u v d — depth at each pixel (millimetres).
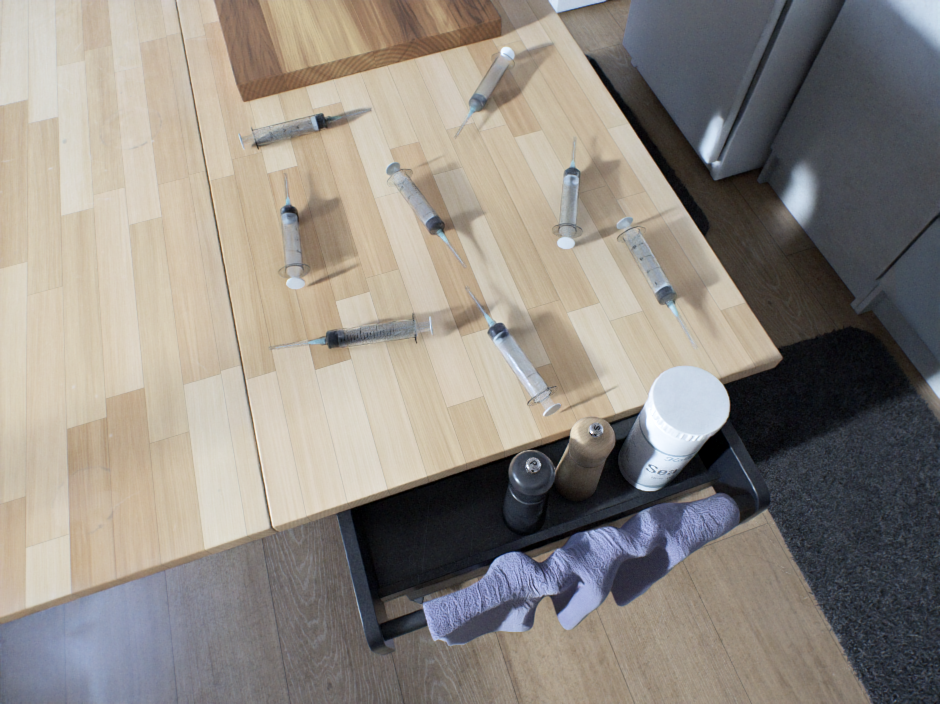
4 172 818
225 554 1470
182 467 621
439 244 744
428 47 896
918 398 1596
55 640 1392
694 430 534
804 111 1667
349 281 722
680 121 1931
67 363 680
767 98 1695
